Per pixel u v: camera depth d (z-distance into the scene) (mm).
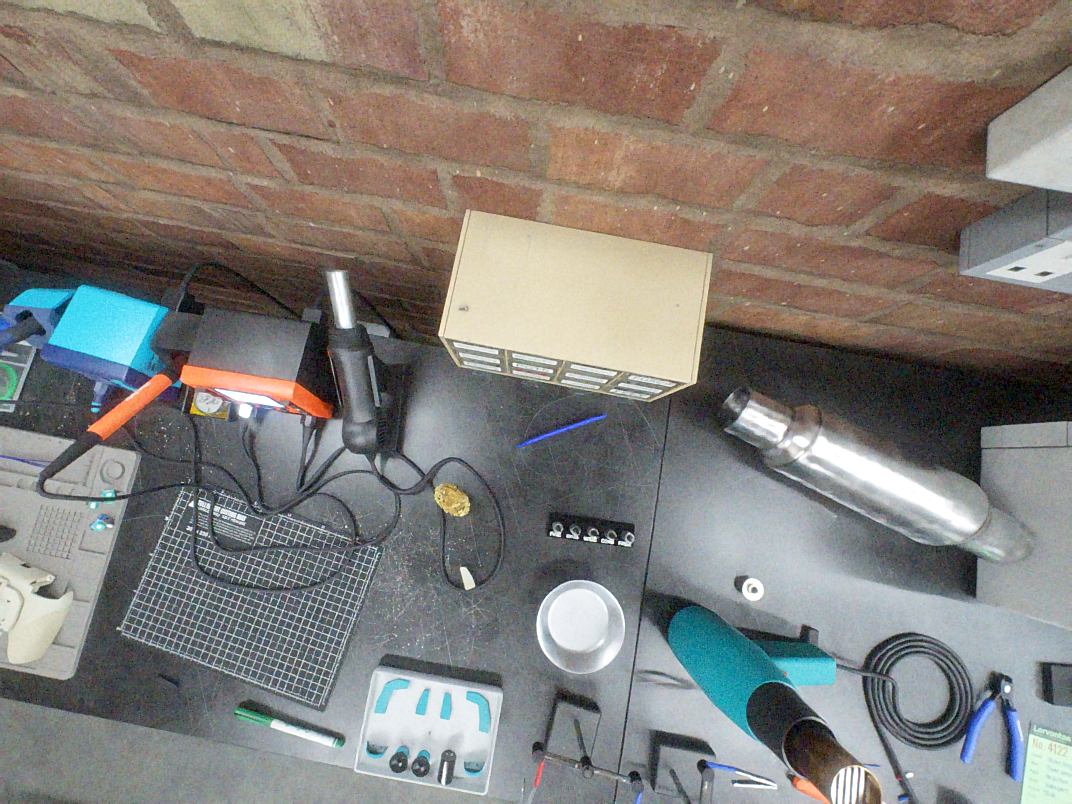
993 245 297
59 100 375
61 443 516
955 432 537
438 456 527
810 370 546
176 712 485
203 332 444
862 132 258
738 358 548
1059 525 439
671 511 521
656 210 370
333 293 390
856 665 498
